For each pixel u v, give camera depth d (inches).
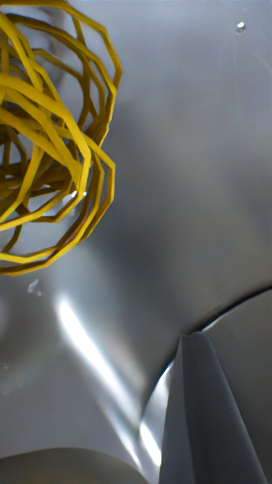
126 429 9.81
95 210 7.37
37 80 6.56
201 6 7.78
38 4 6.57
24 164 7.38
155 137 8.24
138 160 8.30
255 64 8.20
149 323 9.22
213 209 8.80
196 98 8.18
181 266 9.01
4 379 9.01
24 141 7.88
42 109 6.69
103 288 8.85
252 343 9.01
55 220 7.15
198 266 9.07
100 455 8.85
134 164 8.31
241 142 8.54
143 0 7.60
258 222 9.04
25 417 9.31
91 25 6.80
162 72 7.96
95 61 7.04
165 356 9.49
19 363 8.97
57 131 6.79
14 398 9.16
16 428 9.35
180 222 8.76
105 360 9.28
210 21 7.87
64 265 8.59
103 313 8.99
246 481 3.88
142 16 7.67
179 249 8.90
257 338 9.03
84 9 7.49
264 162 8.72
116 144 8.16
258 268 9.31
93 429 9.67
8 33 6.39
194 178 8.57
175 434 4.43
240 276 9.29
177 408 4.48
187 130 8.31
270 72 8.28
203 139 8.40
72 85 7.77
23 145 7.32
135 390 9.58
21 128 6.61
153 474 9.52
